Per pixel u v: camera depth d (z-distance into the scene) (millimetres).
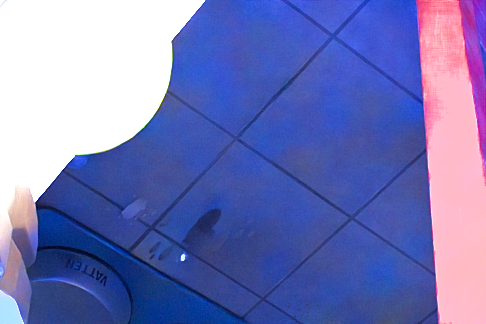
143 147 1483
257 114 1436
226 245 1565
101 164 1505
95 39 304
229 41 1379
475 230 620
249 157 1475
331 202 1505
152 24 319
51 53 302
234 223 1541
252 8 1350
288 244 1553
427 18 858
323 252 1555
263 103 1425
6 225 123
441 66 787
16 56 305
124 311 1615
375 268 1563
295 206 1514
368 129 1433
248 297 1617
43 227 1573
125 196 1533
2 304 125
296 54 1380
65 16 304
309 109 1424
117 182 1520
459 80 758
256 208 1523
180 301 1628
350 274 1573
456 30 817
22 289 128
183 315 1644
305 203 1510
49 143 317
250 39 1374
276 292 1606
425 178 1467
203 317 1642
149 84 317
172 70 1410
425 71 794
